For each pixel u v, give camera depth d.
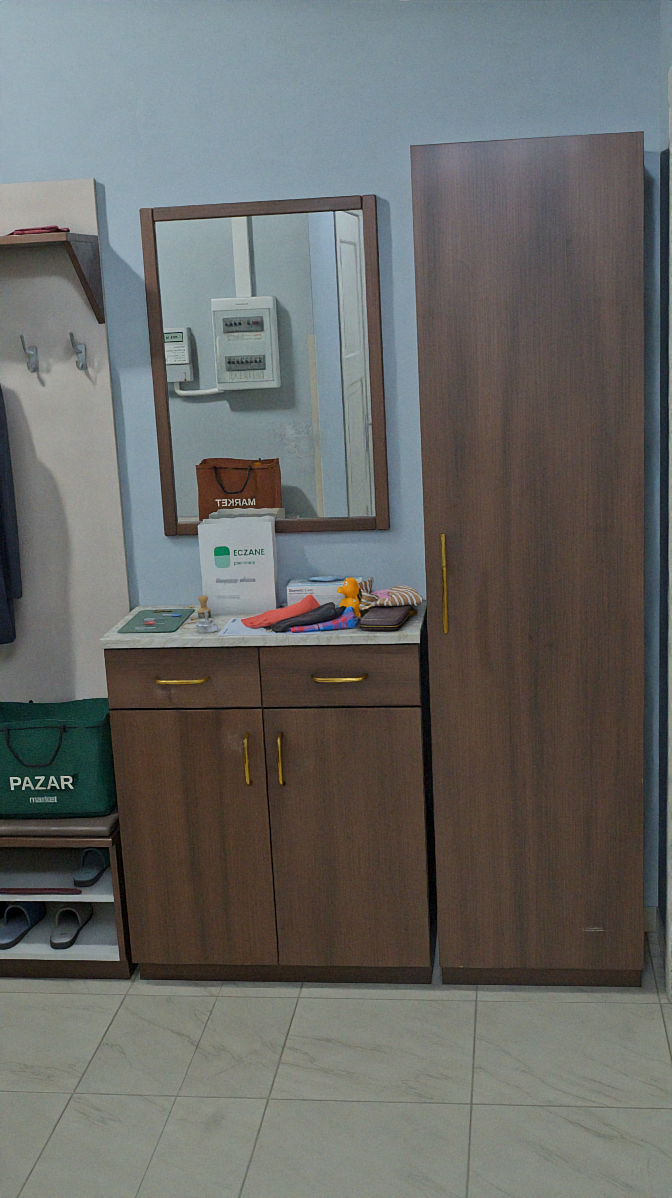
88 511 3.678
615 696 3.279
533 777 3.350
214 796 3.465
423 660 3.452
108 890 3.632
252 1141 2.942
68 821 3.581
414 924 3.478
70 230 3.512
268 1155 2.891
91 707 3.730
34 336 3.587
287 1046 3.307
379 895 3.472
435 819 3.407
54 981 3.681
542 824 3.375
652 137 3.318
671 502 3.139
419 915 3.471
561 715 3.306
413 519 3.605
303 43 3.367
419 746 3.368
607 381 3.114
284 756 3.417
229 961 3.566
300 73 3.384
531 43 3.303
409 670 3.327
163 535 3.698
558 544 3.212
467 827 3.401
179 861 3.518
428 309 3.126
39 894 3.628
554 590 3.239
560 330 3.101
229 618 3.539
